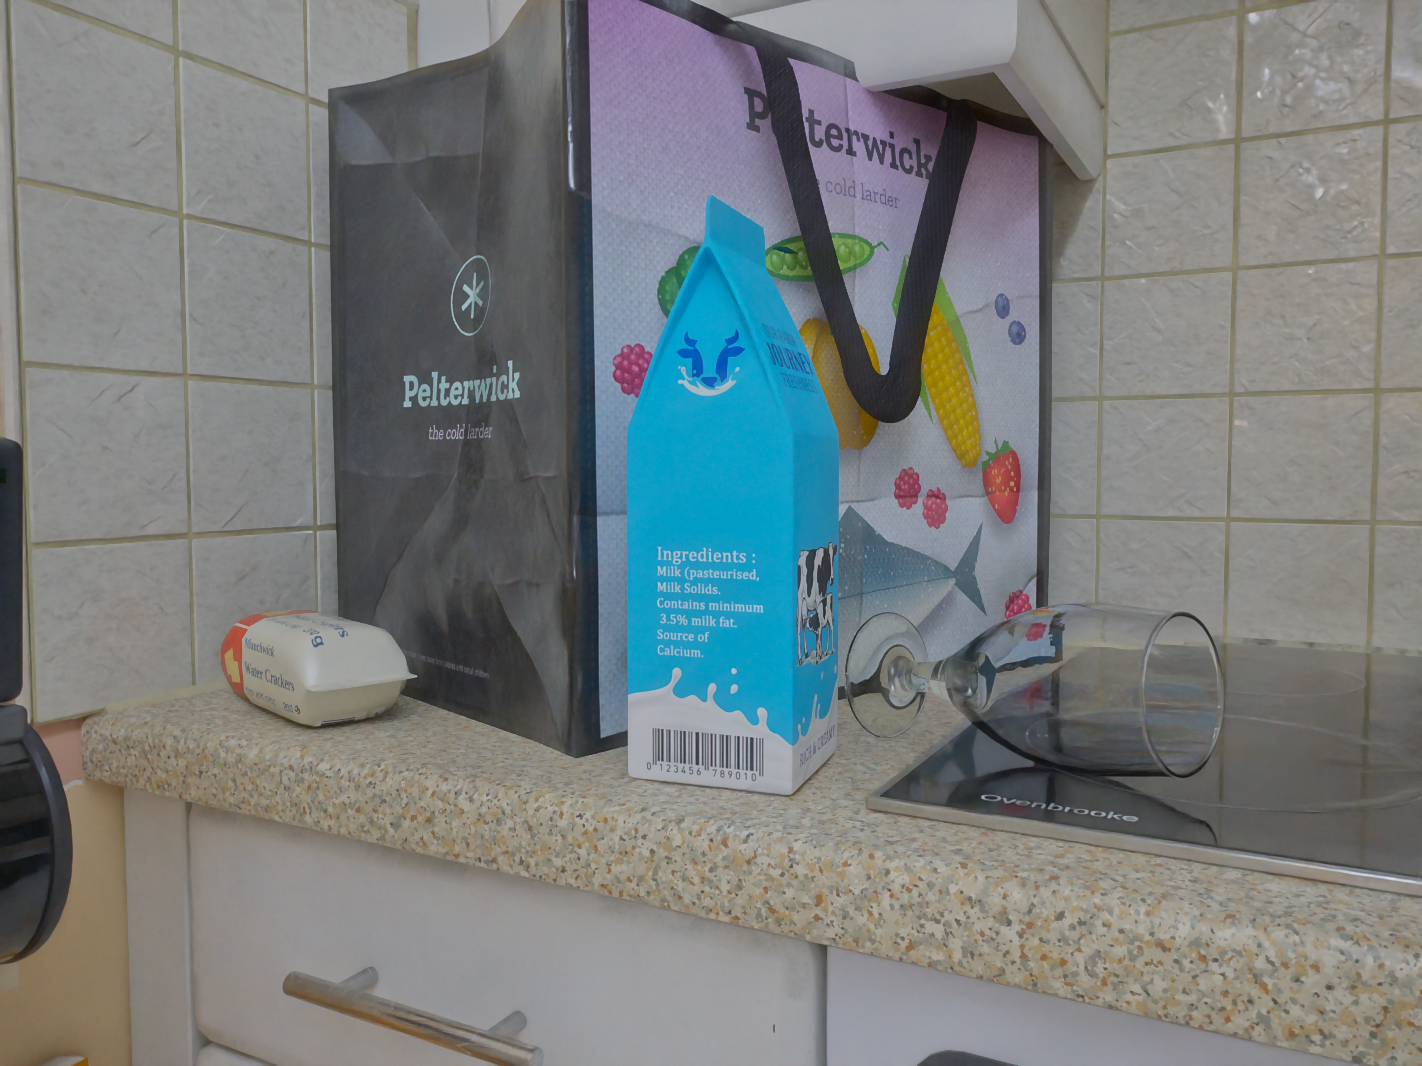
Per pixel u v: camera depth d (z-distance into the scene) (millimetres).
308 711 590
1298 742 551
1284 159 852
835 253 646
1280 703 640
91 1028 653
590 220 544
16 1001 615
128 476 656
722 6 733
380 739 582
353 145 733
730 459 481
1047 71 716
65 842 422
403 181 707
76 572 630
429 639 668
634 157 566
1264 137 859
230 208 714
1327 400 846
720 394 483
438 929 542
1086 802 454
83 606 634
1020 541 811
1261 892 374
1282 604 868
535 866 486
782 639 477
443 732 597
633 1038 489
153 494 671
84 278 630
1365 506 837
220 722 620
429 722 620
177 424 684
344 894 572
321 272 781
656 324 578
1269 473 867
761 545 478
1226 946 352
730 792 488
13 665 426
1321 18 835
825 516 522
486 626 615
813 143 661
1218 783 480
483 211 657
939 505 747
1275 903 365
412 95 701
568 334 539
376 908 562
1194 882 383
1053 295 939
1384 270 824
